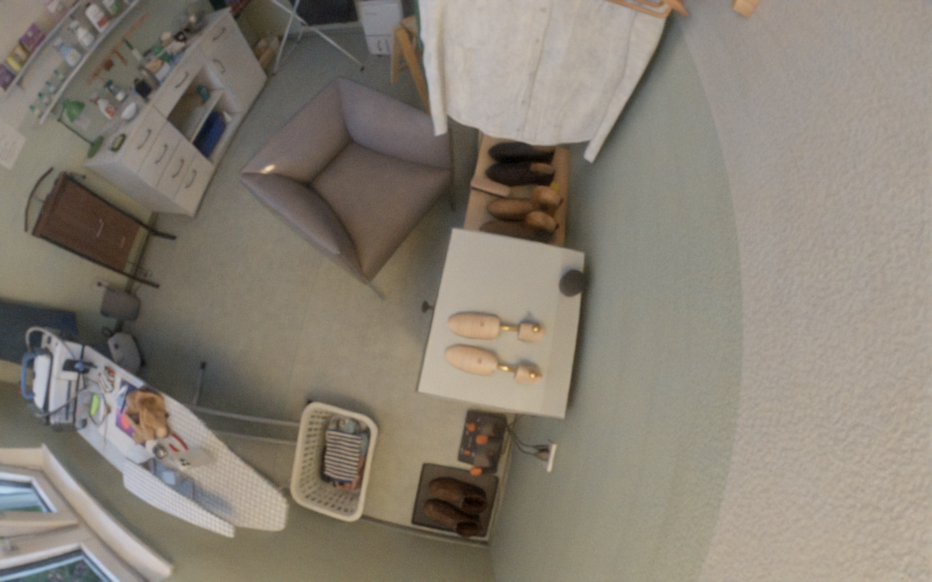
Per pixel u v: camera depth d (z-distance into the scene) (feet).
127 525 2.048
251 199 6.524
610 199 2.721
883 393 0.338
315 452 5.245
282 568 2.810
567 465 2.501
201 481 2.429
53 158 3.043
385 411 5.432
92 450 2.895
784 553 0.459
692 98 1.386
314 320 5.832
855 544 0.255
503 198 4.296
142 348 5.699
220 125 6.525
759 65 0.810
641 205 2.055
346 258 3.888
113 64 3.586
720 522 0.773
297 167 4.358
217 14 4.747
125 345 5.135
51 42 1.794
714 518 0.811
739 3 0.743
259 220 6.380
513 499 4.079
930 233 0.225
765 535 0.560
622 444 1.706
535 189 3.925
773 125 0.799
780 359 0.744
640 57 1.728
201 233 6.363
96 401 2.520
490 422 5.062
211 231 6.364
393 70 6.647
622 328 2.098
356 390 5.522
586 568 1.565
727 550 0.679
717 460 0.916
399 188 4.675
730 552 0.661
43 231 3.003
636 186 2.167
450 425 5.367
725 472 0.852
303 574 2.845
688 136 1.454
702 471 0.977
